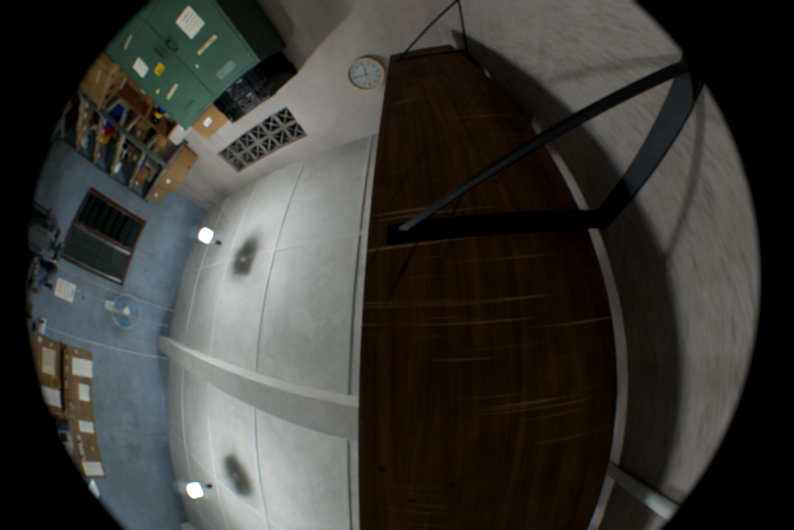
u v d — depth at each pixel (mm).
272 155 1998
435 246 256
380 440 194
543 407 158
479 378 191
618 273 172
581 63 108
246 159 2053
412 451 180
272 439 1087
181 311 2029
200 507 906
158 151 1272
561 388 158
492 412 174
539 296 199
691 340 53
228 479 929
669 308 86
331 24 774
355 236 1431
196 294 1974
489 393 182
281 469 985
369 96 1445
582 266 190
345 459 929
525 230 224
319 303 1341
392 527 142
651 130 65
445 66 470
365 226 1446
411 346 224
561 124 100
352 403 894
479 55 428
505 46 260
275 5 507
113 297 1173
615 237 172
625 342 153
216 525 779
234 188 2416
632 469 67
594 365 151
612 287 186
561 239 209
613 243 178
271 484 948
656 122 55
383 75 1217
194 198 2426
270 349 1339
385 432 196
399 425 195
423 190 292
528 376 175
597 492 83
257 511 850
